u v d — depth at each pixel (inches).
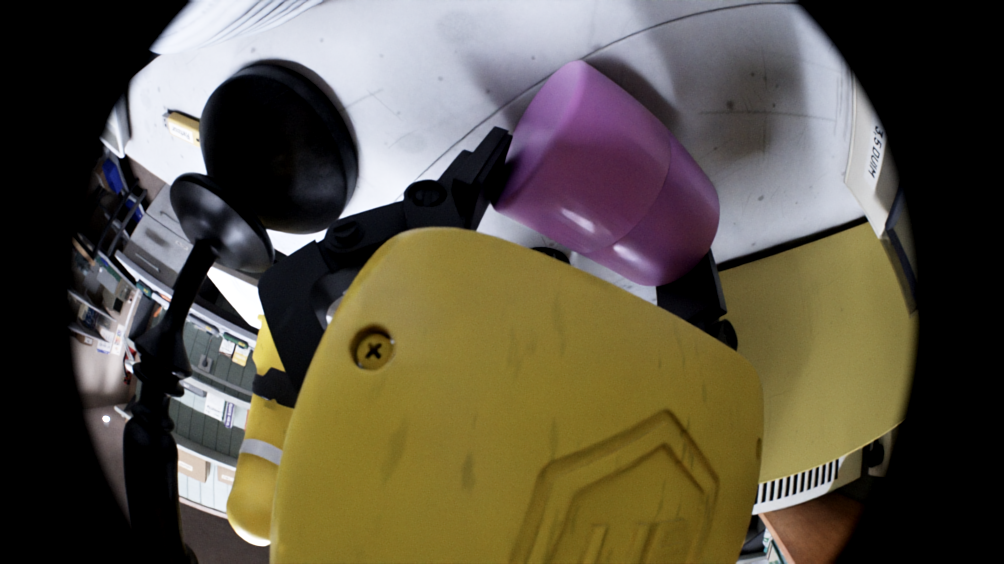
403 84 3.27
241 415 37.67
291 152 3.34
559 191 2.47
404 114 3.84
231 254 3.22
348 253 2.09
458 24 2.33
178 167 3.32
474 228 3.32
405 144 4.45
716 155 3.42
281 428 11.60
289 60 2.29
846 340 2.23
